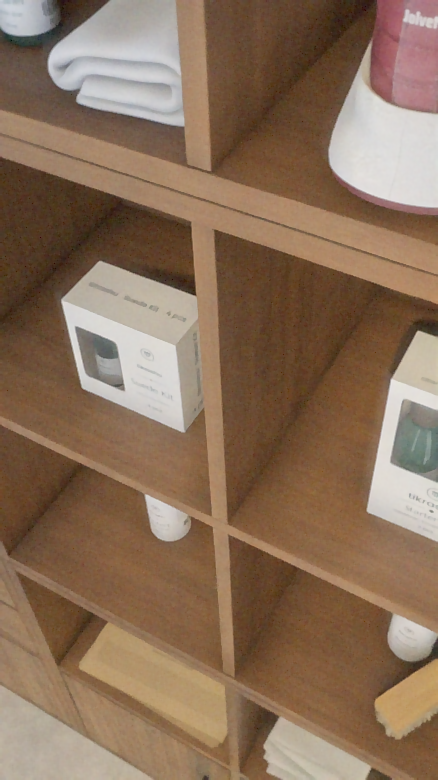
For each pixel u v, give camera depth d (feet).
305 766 3.891
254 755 4.188
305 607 3.423
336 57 1.752
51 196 2.966
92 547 3.638
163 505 3.429
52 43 1.832
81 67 1.606
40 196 2.911
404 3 1.203
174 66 1.516
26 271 2.997
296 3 1.554
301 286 2.195
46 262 3.084
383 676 3.227
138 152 1.551
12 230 2.844
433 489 2.184
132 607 3.448
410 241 1.371
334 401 2.681
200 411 2.672
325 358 2.683
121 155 1.577
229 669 3.204
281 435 2.555
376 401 2.675
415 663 3.256
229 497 2.315
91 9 1.931
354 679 3.223
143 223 3.305
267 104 1.603
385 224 1.389
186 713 4.283
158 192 1.594
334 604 3.427
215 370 1.909
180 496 2.465
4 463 3.328
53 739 5.422
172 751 4.515
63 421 2.664
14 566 3.676
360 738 3.079
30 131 1.661
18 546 3.653
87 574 3.554
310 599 3.445
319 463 2.525
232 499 2.347
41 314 2.987
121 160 1.586
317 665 3.263
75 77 1.626
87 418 2.669
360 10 1.850
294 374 2.437
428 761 3.019
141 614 3.427
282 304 2.113
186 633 3.367
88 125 1.614
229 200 1.514
